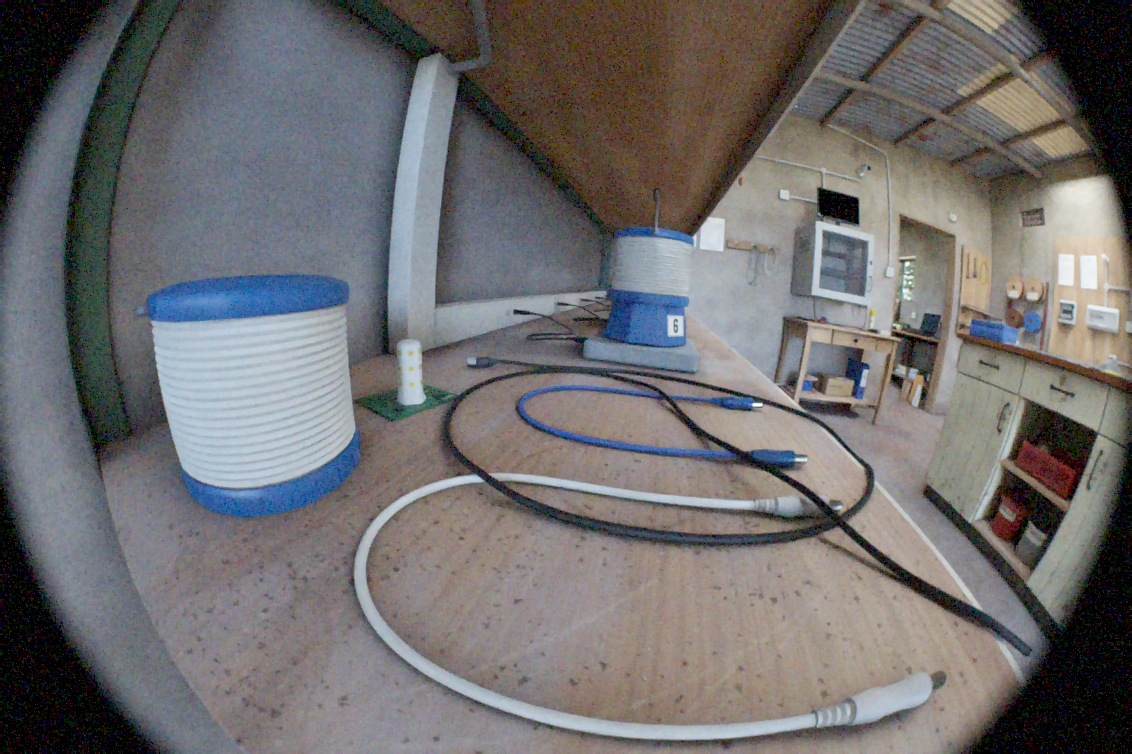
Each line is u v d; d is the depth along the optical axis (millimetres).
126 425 81
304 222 211
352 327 285
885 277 2302
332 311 108
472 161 434
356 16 173
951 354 2122
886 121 1727
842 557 79
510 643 61
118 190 61
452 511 110
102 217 54
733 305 2805
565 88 345
